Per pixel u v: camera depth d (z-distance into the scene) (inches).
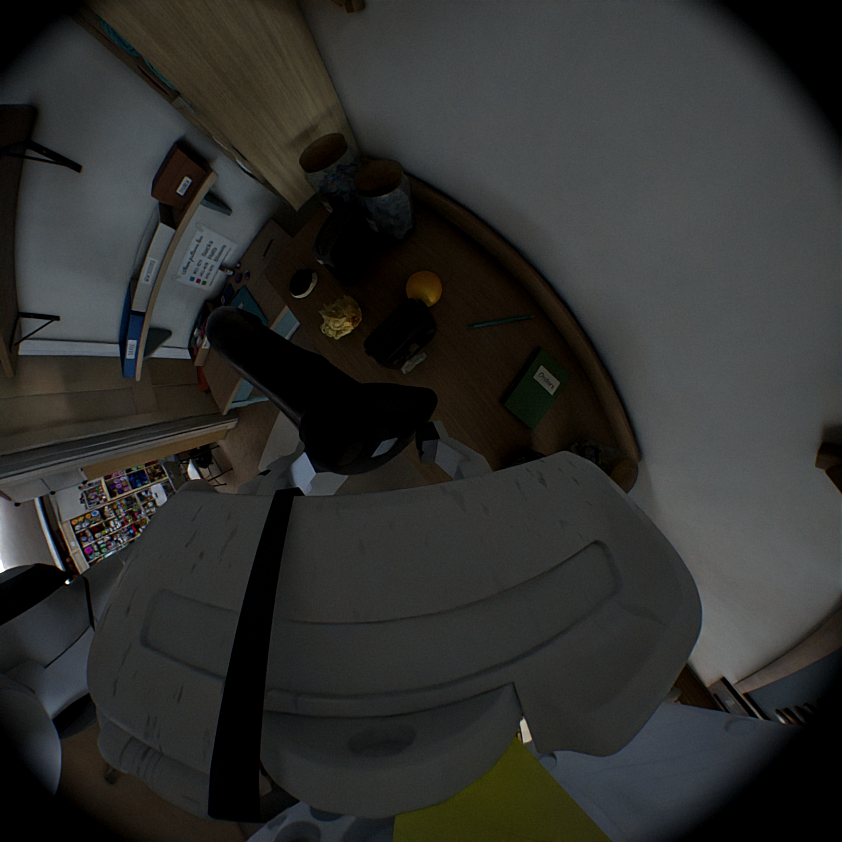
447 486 2.33
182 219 9.18
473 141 4.56
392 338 9.08
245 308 24.47
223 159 9.53
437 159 6.89
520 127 2.81
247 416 67.23
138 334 13.34
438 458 3.80
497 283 11.31
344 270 11.30
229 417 64.54
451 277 11.97
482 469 2.83
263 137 5.05
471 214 9.27
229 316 2.89
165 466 46.43
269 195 18.35
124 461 28.15
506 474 2.38
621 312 5.77
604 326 7.36
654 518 8.74
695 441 4.03
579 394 11.03
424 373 13.44
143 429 31.23
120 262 8.79
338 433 2.45
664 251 2.40
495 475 2.40
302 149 7.27
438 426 3.91
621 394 8.74
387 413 2.95
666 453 6.27
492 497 2.08
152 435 33.21
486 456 13.30
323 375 3.14
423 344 12.26
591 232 4.48
